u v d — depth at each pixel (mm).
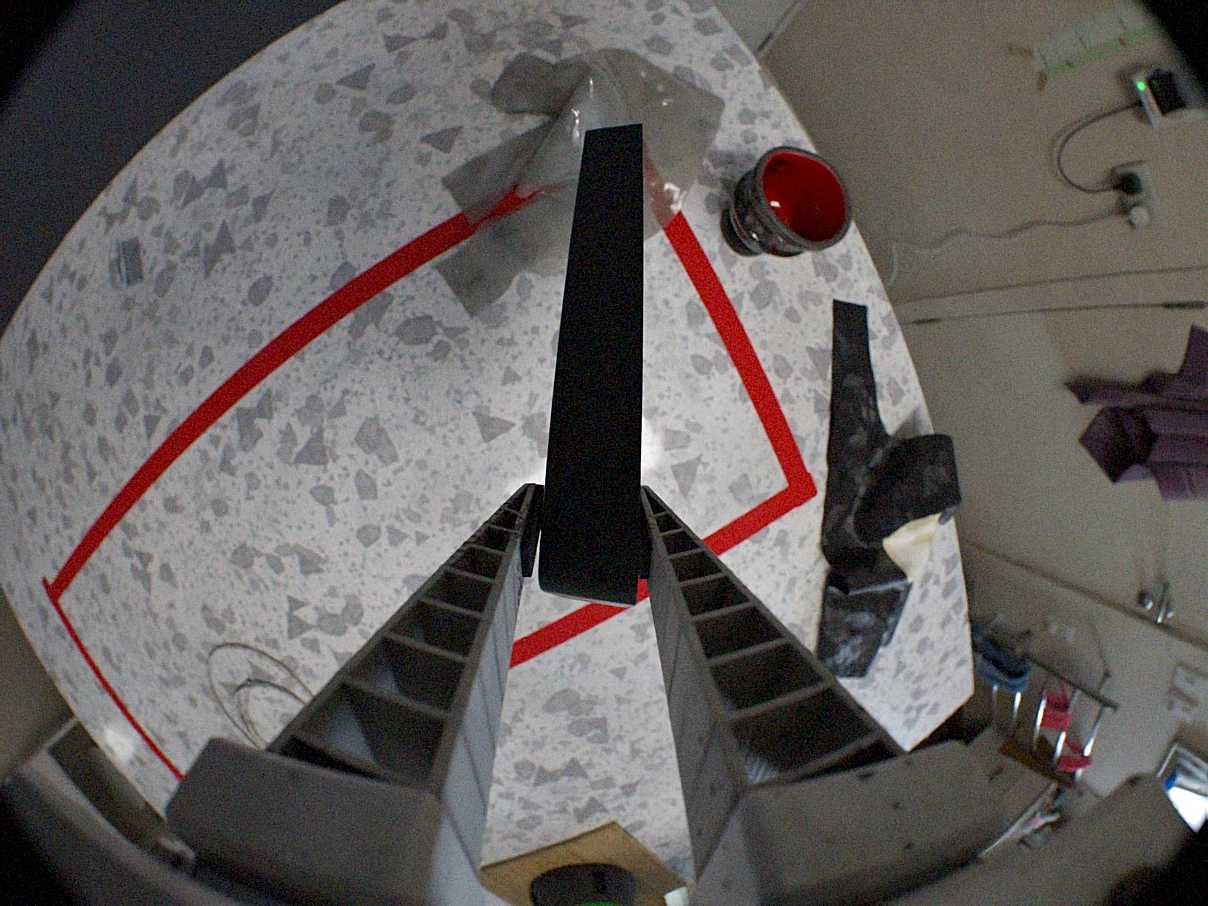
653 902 1027
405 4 308
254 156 312
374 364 367
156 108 245
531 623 421
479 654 52
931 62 619
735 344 412
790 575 457
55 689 766
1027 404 889
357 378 366
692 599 73
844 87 892
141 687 359
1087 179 457
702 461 423
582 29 343
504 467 397
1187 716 408
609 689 444
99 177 250
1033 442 911
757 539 444
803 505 447
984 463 1135
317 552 380
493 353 382
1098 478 718
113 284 297
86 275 285
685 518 428
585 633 431
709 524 433
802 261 411
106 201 275
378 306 360
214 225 316
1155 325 447
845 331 425
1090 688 759
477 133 349
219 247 322
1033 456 926
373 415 373
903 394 449
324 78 311
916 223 972
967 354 1035
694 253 394
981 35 465
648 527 97
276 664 382
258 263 333
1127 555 658
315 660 394
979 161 682
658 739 465
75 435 308
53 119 138
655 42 355
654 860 492
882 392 444
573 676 436
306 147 322
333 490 376
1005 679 1087
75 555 322
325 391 363
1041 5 303
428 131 341
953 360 1099
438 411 381
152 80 209
